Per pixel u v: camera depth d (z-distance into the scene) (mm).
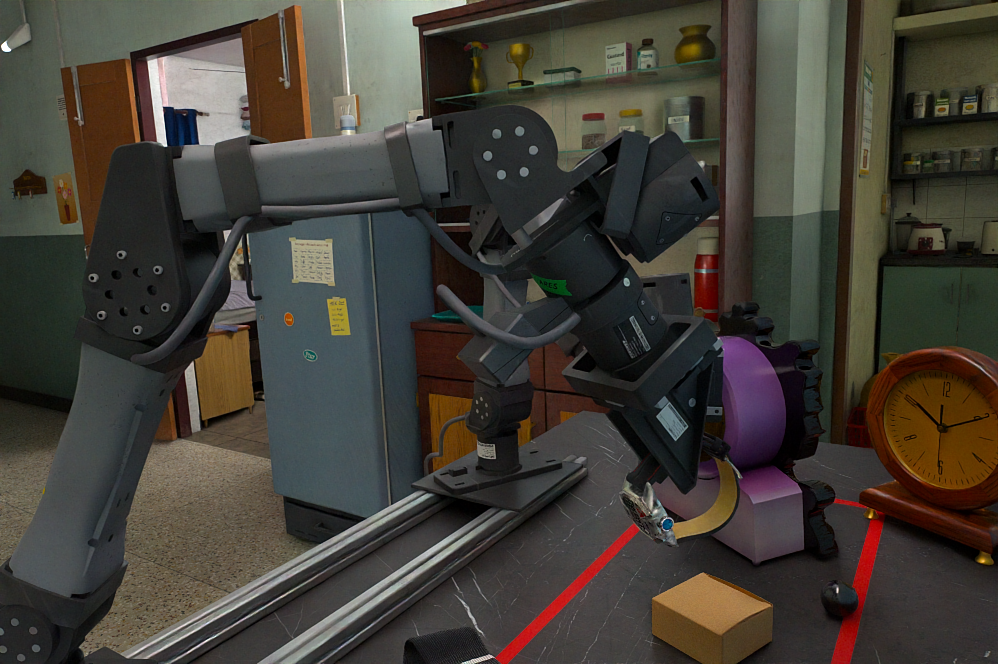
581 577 842
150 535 2824
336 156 451
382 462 2390
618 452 1255
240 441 3955
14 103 4419
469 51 2562
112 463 492
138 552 2684
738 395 855
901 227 4481
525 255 464
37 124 4315
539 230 490
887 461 948
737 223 2022
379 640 736
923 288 4120
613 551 902
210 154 452
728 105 1881
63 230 4358
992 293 3946
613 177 443
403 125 448
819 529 857
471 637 712
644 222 452
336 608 799
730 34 1858
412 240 2451
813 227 2407
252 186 448
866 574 823
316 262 2361
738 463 879
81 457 488
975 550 867
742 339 930
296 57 2878
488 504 980
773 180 2130
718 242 2117
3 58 4400
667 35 2204
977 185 4379
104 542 517
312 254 2364
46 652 501
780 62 2066
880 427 952
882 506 938
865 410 3416
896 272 4180
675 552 893
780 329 2190
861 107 3225
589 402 2101
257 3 3155
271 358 2566
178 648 700
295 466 2595
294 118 2957
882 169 4130
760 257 2187
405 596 794
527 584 832
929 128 4467
